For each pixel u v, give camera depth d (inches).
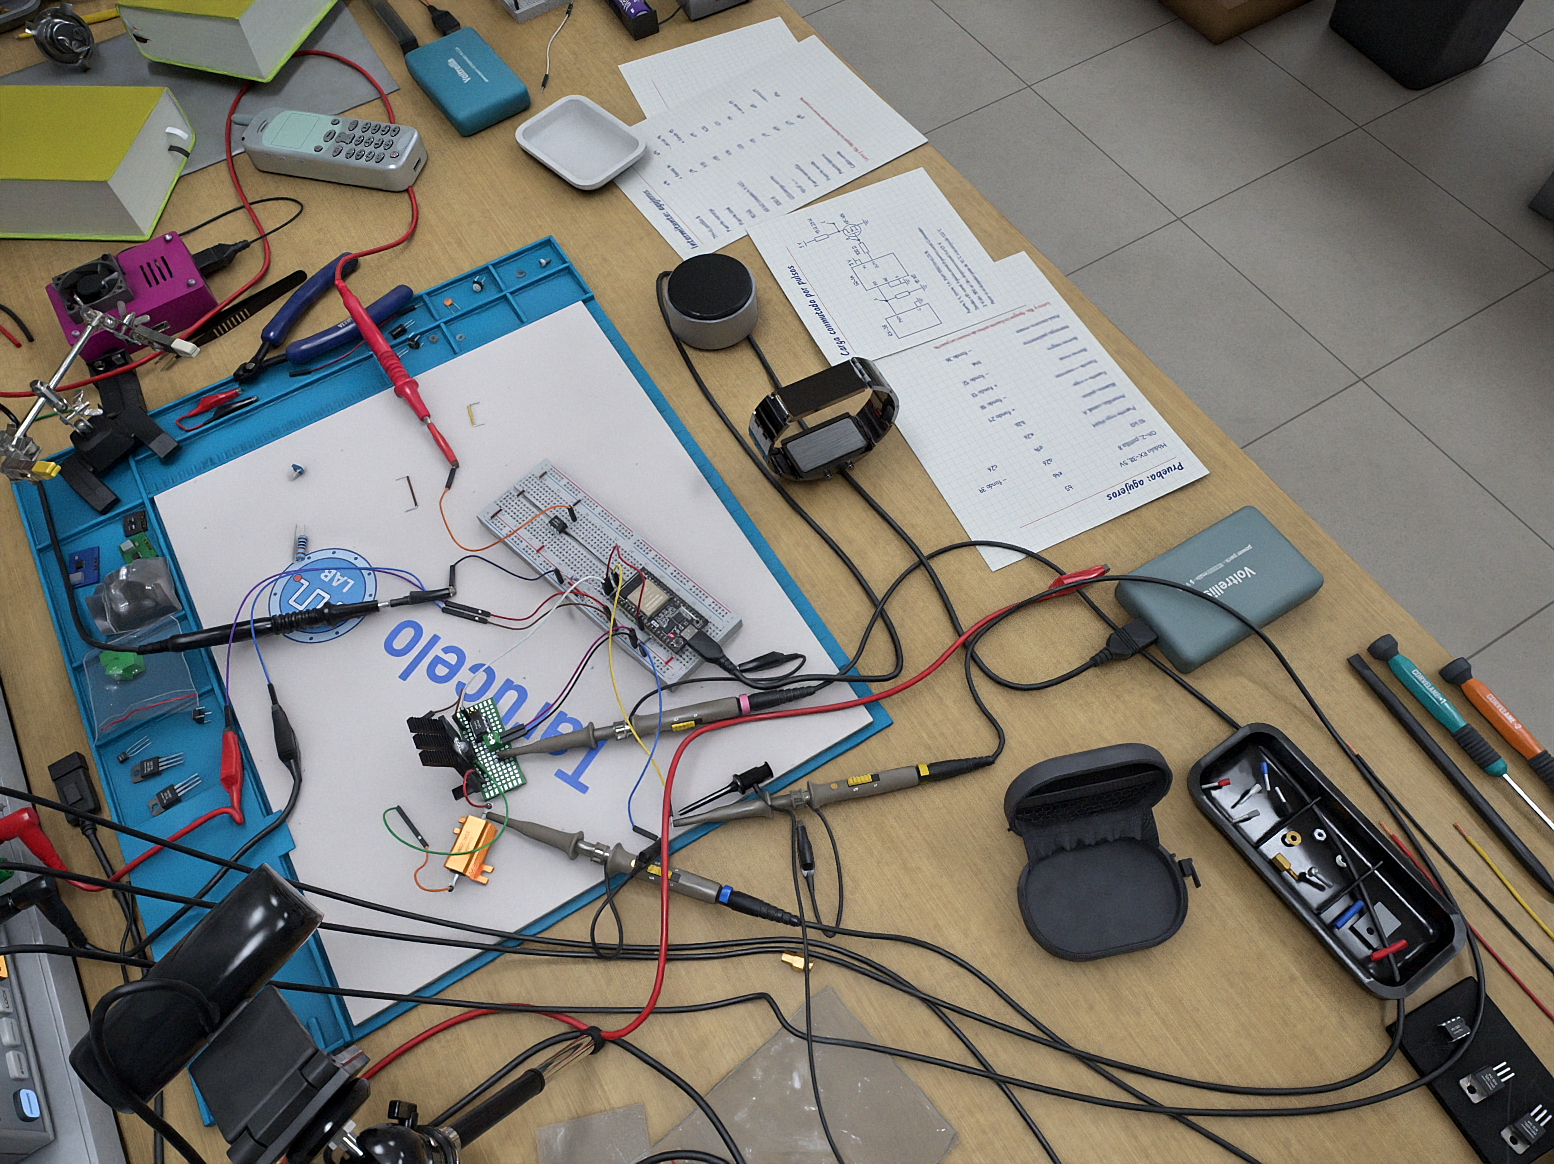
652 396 27.55
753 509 25.92
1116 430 26.50
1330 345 64.90
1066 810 21.37
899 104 76.92
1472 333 64.87
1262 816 21.74
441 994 20.90
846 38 80.71
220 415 27.63
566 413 27.17
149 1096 14.62
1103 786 20.49
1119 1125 19.33
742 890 21.60
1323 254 68.40
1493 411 62.10
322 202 31.68
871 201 30.63
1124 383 27.17
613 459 26.43
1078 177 72.64
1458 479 60.02
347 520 25.90
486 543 25.42
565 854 21.80
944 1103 19.62
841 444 25.88
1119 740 22.76
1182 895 20.69
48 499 26.81
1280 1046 19.83
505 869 21.70
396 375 27.22
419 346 28.62
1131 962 20.63
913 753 22.82
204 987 14.74
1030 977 20.58
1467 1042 19.37
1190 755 22.54
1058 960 20.71
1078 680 23.45
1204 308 66.70
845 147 31.77
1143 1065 19.77
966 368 27.66
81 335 25.71
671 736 22.91
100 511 26.30
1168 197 71.39
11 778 22.88
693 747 22.77
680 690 23.41
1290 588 23.37
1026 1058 19.91
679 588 24.21
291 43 34.06
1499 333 64.79
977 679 23.56
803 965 20.60
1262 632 22.85
